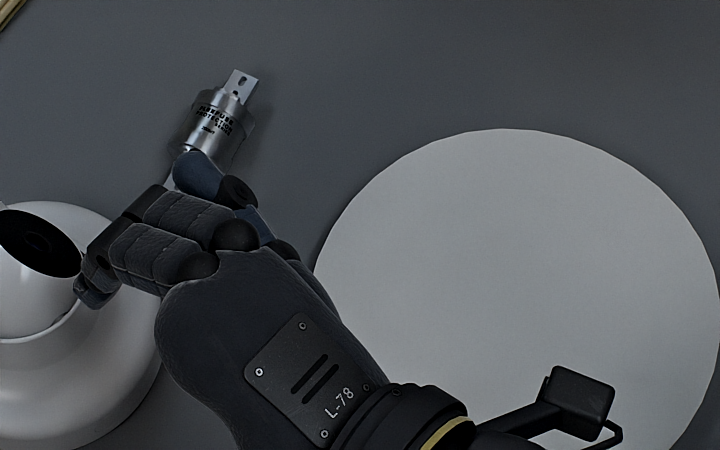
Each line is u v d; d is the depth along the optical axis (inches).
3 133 36.61
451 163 35.73
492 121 36.47
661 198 35.19
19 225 32.44
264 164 36.21
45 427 33.03
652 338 34.51
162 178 36.14
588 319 34.70
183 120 36.63
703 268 34.62
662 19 37.32
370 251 35.19
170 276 28.02
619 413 33.95
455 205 35.69
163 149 36.39
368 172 36.09
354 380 27.79
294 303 28.00
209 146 35.16
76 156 36.37
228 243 28.23
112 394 33.25
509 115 36.52
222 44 37.29
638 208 35.30
